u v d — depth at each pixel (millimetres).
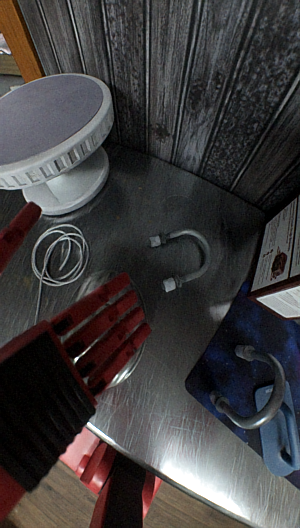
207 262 303
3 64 530
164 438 238
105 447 437
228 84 221
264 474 212
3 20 255
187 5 164
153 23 197
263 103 216
